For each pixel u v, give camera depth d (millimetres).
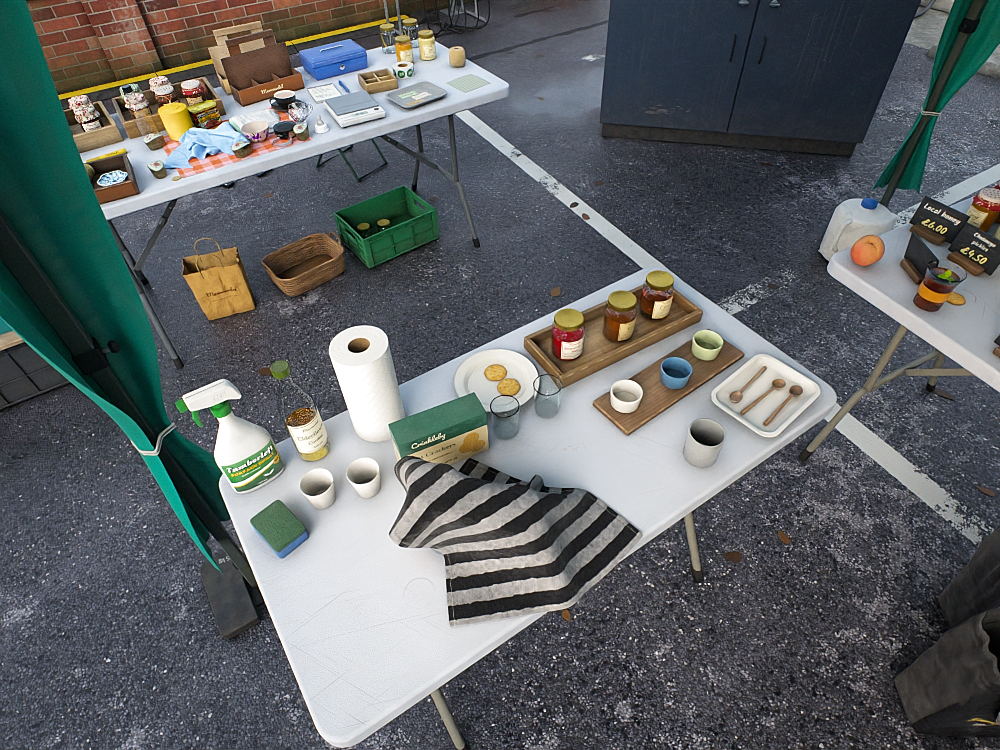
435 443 1169
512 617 1025
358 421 1242
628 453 1250
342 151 3692
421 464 1035
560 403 1345
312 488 1183
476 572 1071
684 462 1231
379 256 2896
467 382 1384
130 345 1197
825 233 2864
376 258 2891
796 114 3422
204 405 1033
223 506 1620
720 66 3328
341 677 966
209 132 2223
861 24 3050
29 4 3989
